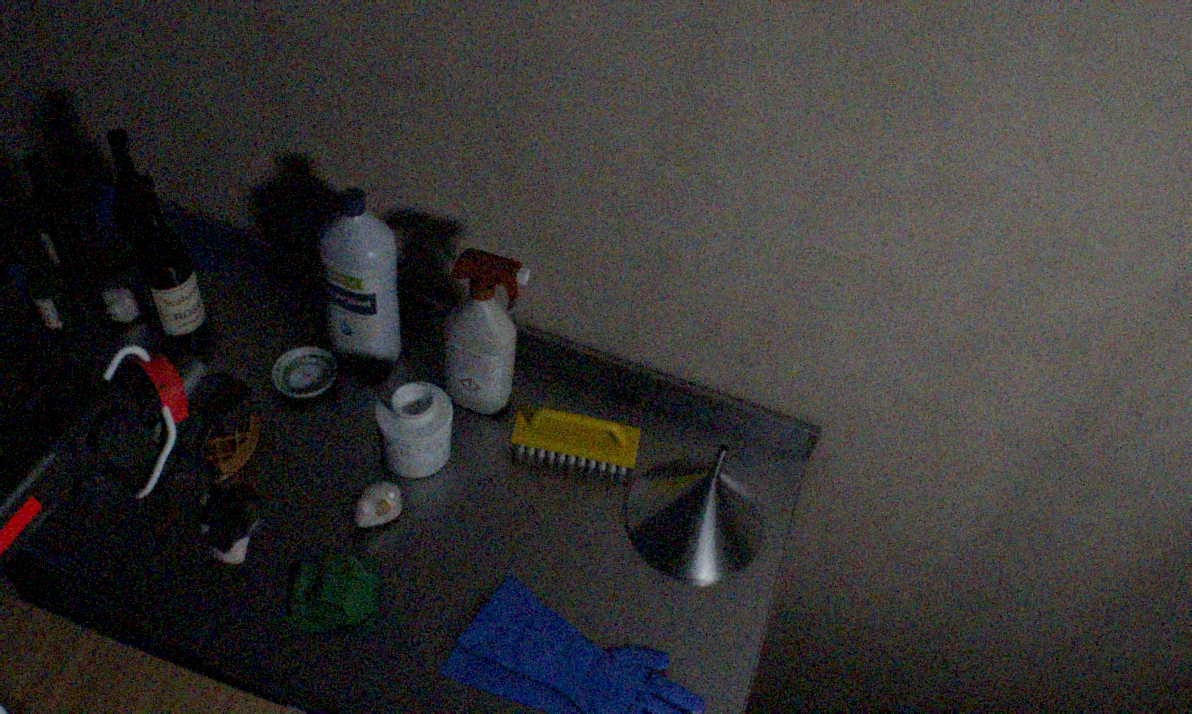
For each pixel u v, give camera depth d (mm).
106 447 571
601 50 928
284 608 990
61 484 556
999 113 820
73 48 1189
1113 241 865
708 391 1230
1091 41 737
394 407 1080
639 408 1272
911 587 1399
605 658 988
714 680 1002
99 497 1049
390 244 1111
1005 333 998
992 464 1149
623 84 949
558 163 1055
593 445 1166
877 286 1019
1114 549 1177
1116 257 876
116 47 1159
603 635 1025
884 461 1218
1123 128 780
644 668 988
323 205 1245
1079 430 1055
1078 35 738
